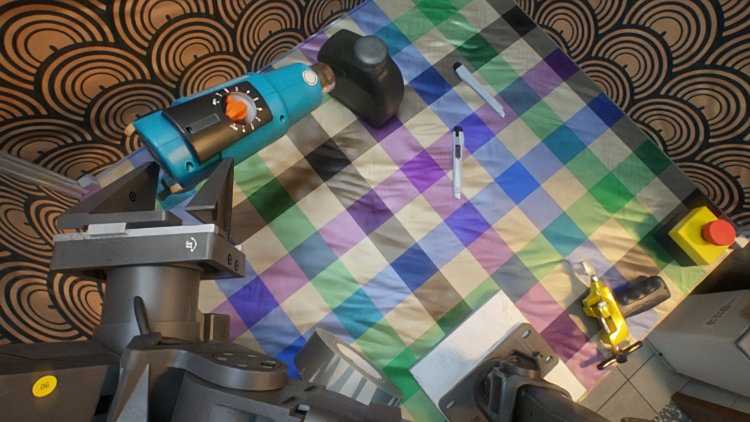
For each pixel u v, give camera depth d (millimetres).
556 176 668
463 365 577
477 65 710
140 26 474
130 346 198
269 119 352
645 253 645
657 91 627
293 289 607
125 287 235
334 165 655
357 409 194
